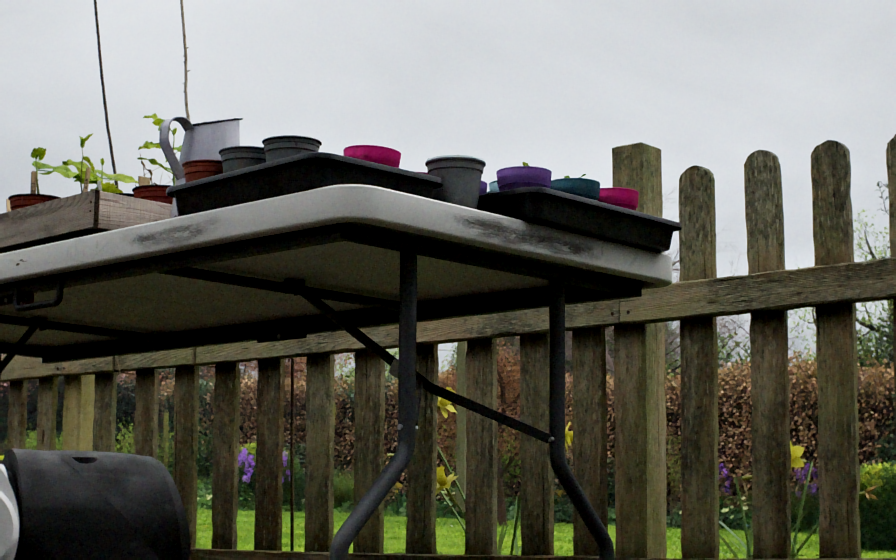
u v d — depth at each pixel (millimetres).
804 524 20620
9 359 3348
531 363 3388
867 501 15679
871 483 15782
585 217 2490
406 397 2330
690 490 3104
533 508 3338
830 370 2945
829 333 2956
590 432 3271
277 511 3817
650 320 3168
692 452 3112
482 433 3448
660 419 3229
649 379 3215
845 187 2971
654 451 3205
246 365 39215
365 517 2240
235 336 3371
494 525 3407
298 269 2687
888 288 2847
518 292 2877
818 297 2936
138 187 2720
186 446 4049
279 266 2659
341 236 2221
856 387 2919
